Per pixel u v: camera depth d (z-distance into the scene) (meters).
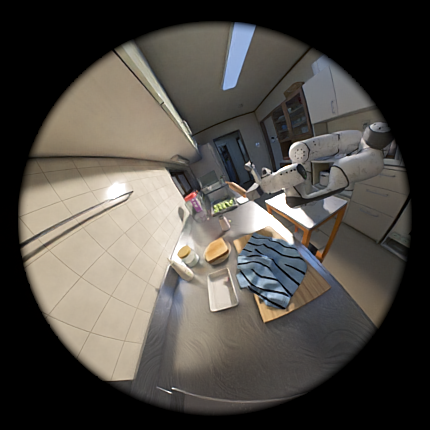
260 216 0.578
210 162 1.986
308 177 0.403
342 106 0.325
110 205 0.267
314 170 1.035
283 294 0.194
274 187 0.361
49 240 0.078
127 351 0.109
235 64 0.459
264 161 2.593
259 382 0.071
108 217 0.249
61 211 0.113
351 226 0.714
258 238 0.415
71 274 0.102
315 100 0.500
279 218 1.575
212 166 2.033
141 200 0.438
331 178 0.239
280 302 0.186
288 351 0.102
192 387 0.083
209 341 0.182
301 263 0.228
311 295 0.163
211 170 2.076
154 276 0.340
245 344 0.151
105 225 0.231
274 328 0.157
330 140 0.232
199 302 0.304
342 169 0.191
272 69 0.569
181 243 0.632
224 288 0.315
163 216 0.578
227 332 0.191
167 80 0.493
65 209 0.123
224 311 0.248
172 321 0.262
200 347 0.171
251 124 2.055
